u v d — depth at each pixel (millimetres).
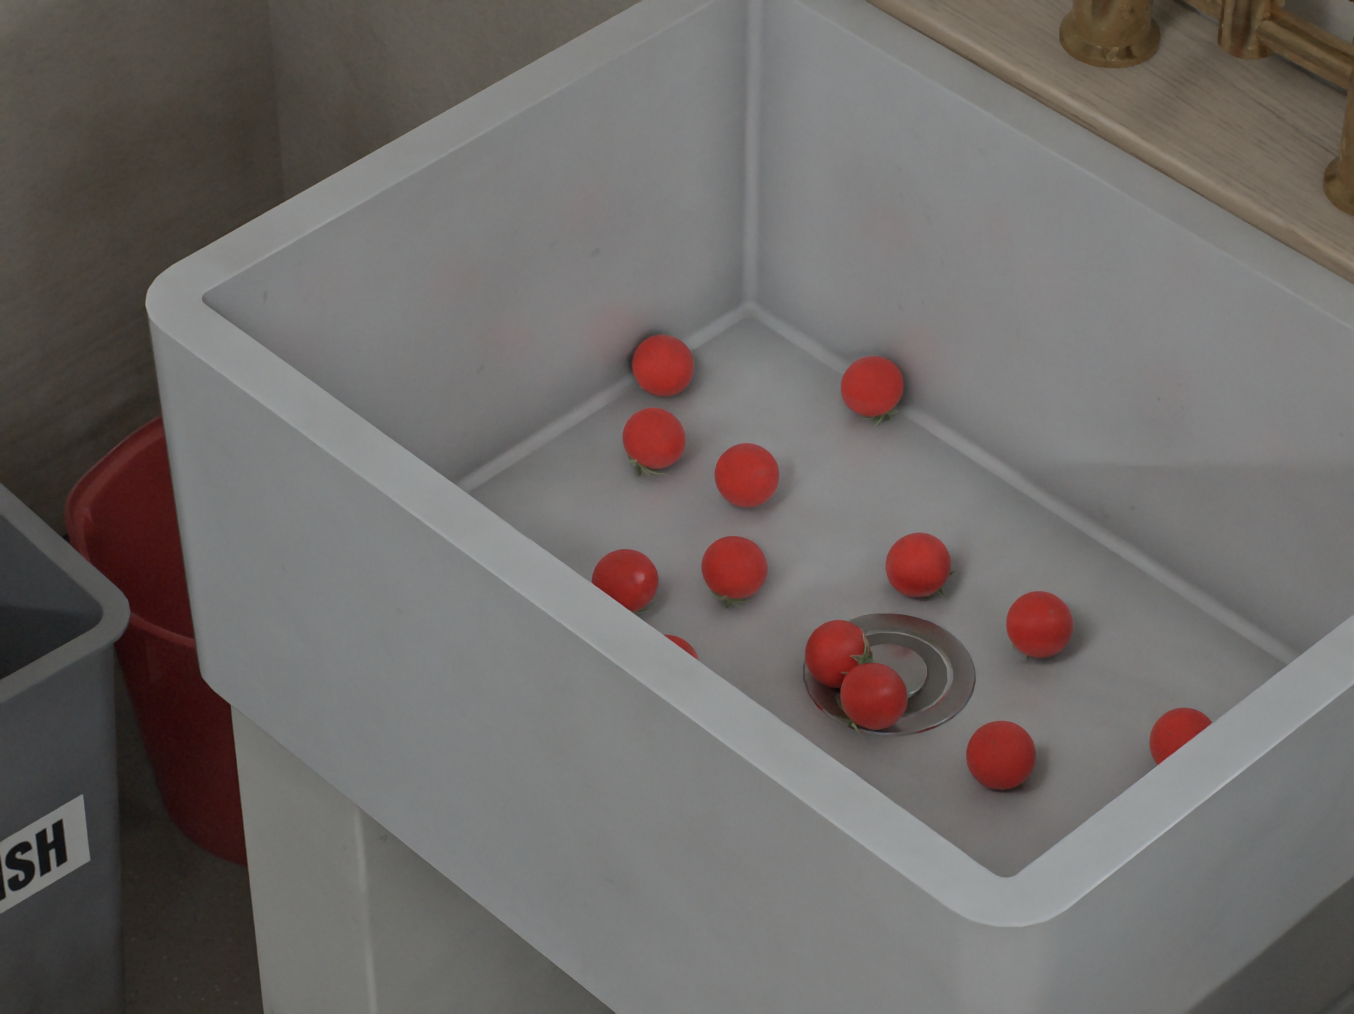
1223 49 2027
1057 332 2125
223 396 1938
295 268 2013
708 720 1754
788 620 2130
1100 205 2049
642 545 2172
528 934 1989
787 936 1792
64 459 2942
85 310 2875
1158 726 2033
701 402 2260
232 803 2835
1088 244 2071
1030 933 1673
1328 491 2025
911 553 2119
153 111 2820
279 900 2288
